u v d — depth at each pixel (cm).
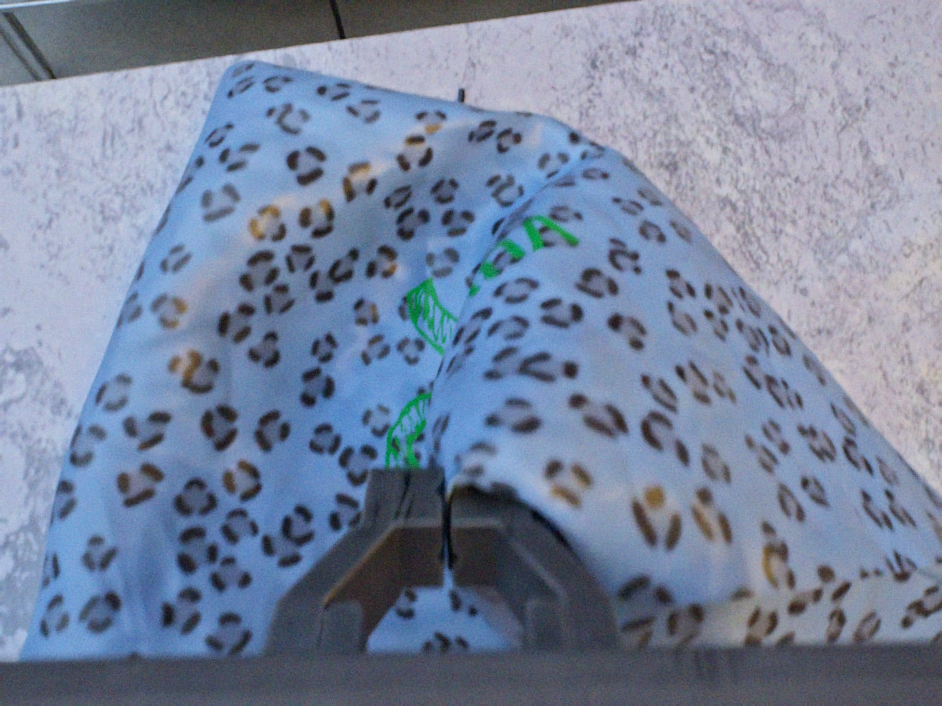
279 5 117.1
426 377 26.1
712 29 32.0
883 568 17.6
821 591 18.0
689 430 16.0
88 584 19.6
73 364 24.4
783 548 15.8
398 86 28.8
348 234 24.5
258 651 20.5
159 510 21.1
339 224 23.9
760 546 15.3
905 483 22.3
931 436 29.2
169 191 26.3
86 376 24.4
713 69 31.5
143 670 9.0
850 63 32.8
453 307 26.7
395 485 13.1
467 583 13.2
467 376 15.5
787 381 21.3
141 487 20.9
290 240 23.0
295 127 23.2
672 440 15.2
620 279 19.2
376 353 25.9
